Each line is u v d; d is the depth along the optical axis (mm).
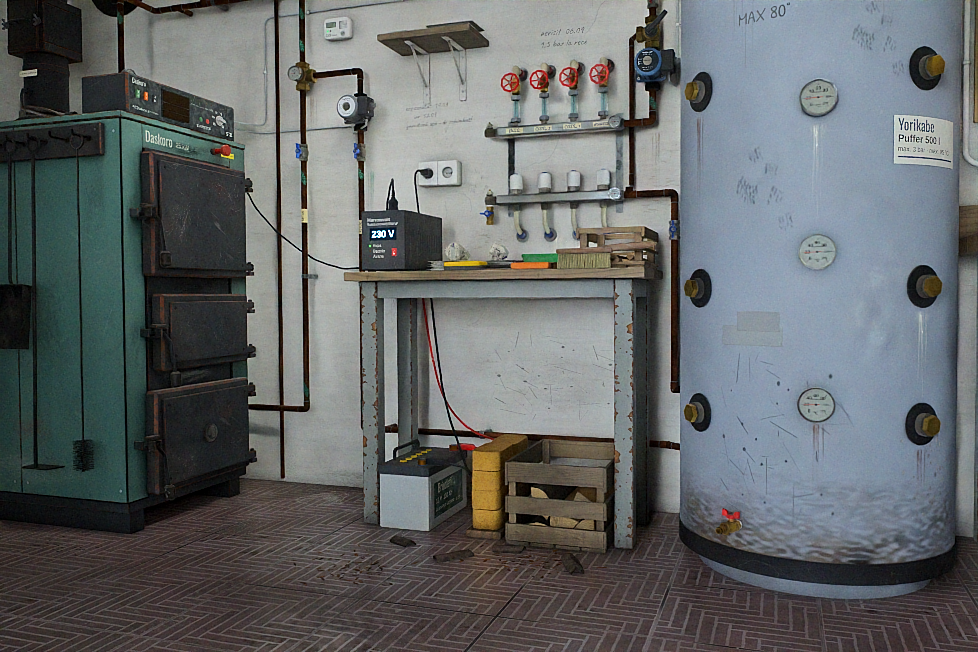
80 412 2529
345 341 3122
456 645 1707
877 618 1837
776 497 1955
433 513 2563
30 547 2392
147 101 2561
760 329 1963
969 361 2435
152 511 2787
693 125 2142
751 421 1988
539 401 2877
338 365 3136
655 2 2619
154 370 2585
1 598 1987
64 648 1702
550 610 1894
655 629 1783
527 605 1925
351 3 3068
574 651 1675
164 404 2541
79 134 2410
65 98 3080
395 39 2807
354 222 3094
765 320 1955
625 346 2329
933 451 1943
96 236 2486
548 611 1888
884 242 1880
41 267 2562
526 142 2862
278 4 3172
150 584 2079
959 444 2451
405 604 1935
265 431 3253
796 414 1927
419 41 2831
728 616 1853
